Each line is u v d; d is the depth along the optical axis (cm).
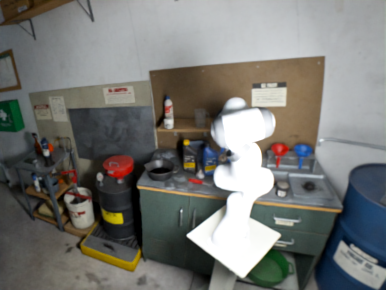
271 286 111.1
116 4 181.3
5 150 375.9
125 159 201.0
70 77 241.9
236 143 64.1
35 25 246.0
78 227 244.9
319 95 102.9
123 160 200.2
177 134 184.8
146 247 178.4
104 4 188.1
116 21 187.4
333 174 107.3
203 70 153.4
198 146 163.4
